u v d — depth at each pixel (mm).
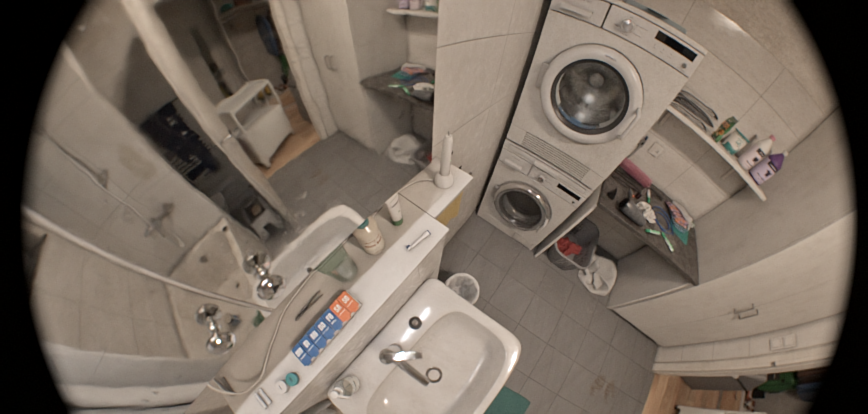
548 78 720
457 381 673
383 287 454
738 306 531
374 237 423
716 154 650
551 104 803
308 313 407
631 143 689
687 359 892
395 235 523
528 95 876
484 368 688
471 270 1659
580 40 553
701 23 345
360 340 504
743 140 424
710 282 652
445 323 777
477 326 717
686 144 777
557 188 1144
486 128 905
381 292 448
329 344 378
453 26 352
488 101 741
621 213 926
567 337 1385
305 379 332
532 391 1180
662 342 1186
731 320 590
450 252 1730
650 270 1199
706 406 821
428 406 619
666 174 983
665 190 1046
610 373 1203
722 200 732
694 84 559
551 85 740
